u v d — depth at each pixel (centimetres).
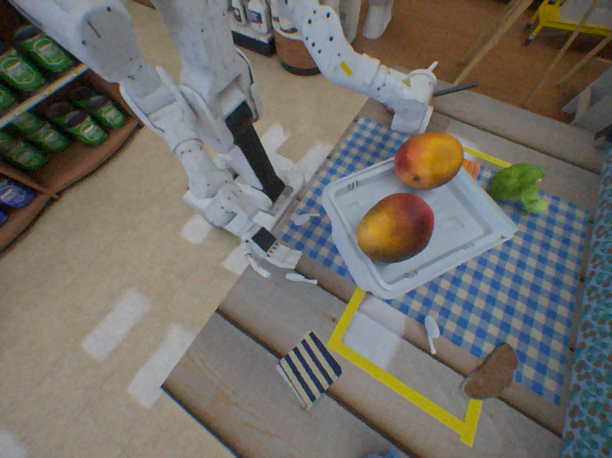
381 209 41.2
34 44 127.2
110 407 118.5
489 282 68.9
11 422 116.8
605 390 51.7
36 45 127.9
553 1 236.8
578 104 175.6
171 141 61.4
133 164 180.1
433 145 45.2
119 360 126.9
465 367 60.5
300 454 54.2
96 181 174.4
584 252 72.0
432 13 255.5
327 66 56.2
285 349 62.9
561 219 76.5
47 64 136.0
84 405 119.0
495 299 66.9
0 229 149.9
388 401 57.9
